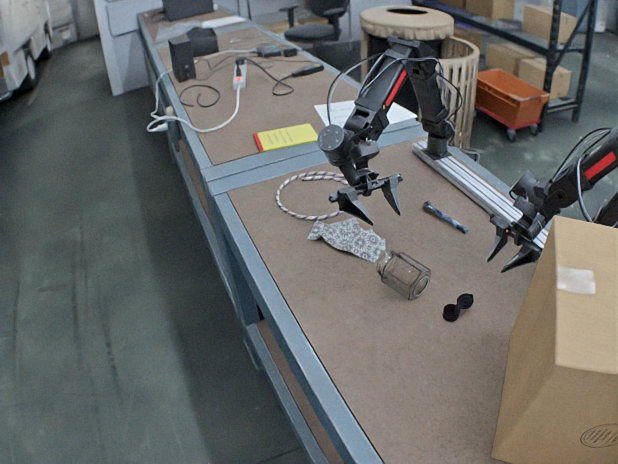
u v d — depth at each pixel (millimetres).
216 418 1624
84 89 4888
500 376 764
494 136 3353
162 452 1484
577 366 432
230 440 1546
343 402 751
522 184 901
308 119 1628
